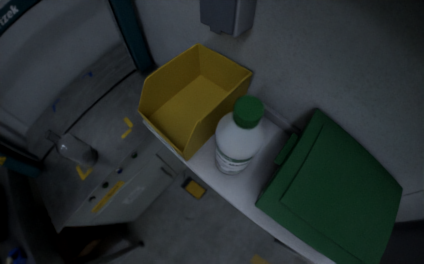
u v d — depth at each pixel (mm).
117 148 473
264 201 191
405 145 164
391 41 110
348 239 158
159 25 424
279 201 191
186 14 323
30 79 427
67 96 569
